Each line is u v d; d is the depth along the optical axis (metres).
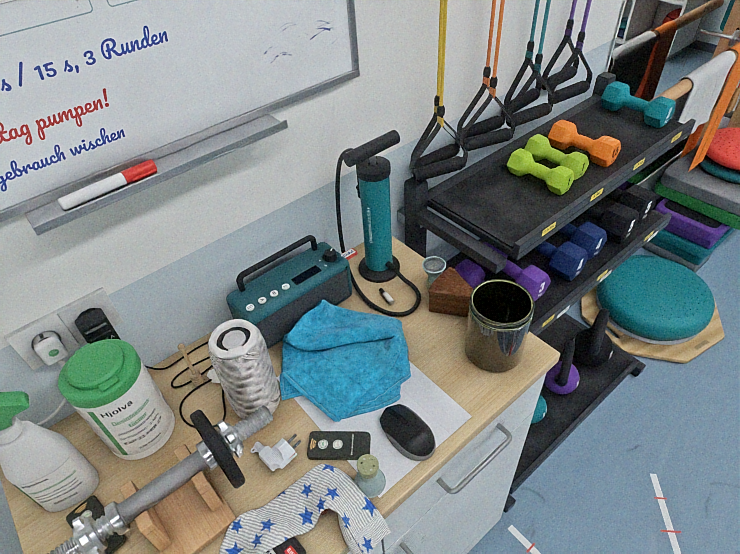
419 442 0.820
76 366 0.757
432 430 0.866
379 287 1.115
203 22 0.723
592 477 1.691
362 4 0.890
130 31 0.670
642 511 1.606
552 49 1.330
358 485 0.793
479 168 1.275
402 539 0.958
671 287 2.070
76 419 0.924
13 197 0.681
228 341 0.788
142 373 0.795
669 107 1.312
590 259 1.420
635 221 1.438
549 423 1.756
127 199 0.797
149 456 0.864
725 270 2.318
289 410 0.911
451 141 1.254
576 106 1.471
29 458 0.715
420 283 1.116
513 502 1.599
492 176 1.240
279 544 0.733
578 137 1.263
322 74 0.897
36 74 0.628
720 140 2.195
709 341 2.017
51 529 0.787
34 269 0.760
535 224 1.103
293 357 0.979
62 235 0.760
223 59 0.769
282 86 0.858
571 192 1.177
